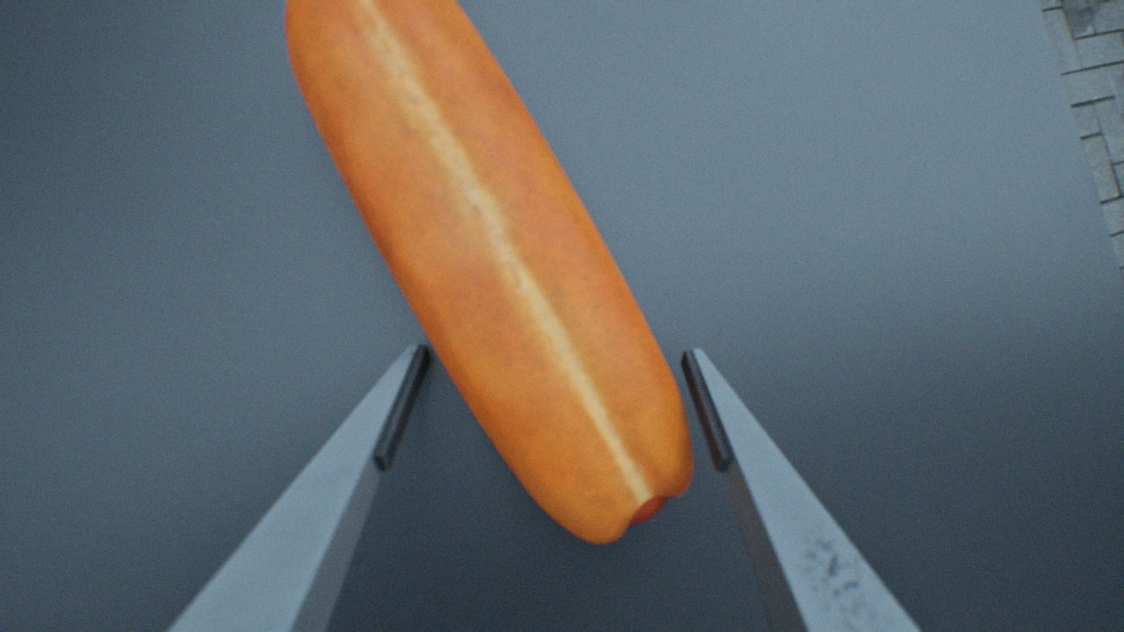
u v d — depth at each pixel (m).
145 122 0.102
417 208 0.082
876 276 0.137
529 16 0.122
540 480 0.089
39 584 0.092
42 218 0.097
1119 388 0.152
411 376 0.094
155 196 0.101
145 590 0.095
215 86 0.106
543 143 0.092
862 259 0.136
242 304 0.103
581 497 0.087
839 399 0.131
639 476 0.090
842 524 0.128
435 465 0.108
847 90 0.140
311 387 0.104
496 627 0.108
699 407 0.094
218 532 0.099
